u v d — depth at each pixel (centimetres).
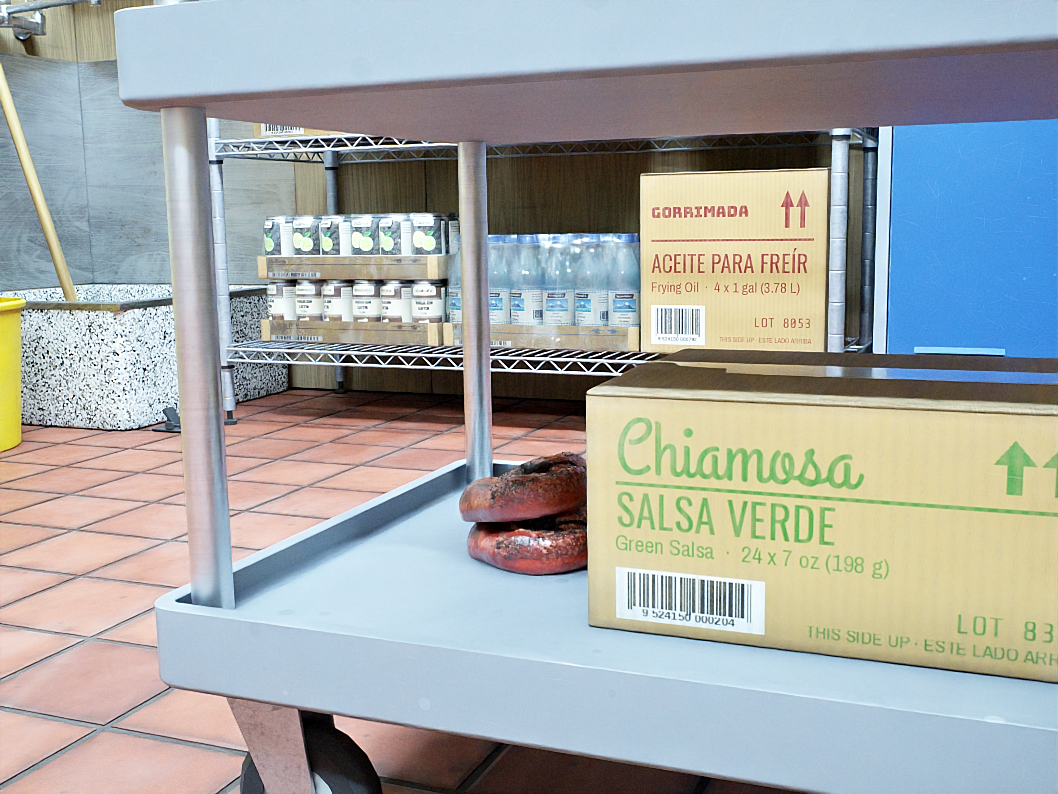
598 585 70.6
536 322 219.0
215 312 69.0
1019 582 61.5
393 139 212.6
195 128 66.7
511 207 256.4
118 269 298.9
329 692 65.8
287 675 66.8
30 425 240.2
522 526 84.5
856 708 54.6
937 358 80.3
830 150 229.4
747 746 56.9
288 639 66.4
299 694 66.6
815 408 64.2
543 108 70.9
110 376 229.5
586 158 248.3
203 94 63.2
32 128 281.6
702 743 57.8
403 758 89.8
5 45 273.3
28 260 282.2
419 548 88.9
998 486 61.1
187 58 63.1
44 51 284.3
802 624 66.2
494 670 61.6
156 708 99.8
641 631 70.0
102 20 289.8
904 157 181.8
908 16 49.4
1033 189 175.7
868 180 223.6
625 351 217.5
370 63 59.1
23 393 238.8
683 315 205.7
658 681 58.2
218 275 231.7
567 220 252.0
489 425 106.2
